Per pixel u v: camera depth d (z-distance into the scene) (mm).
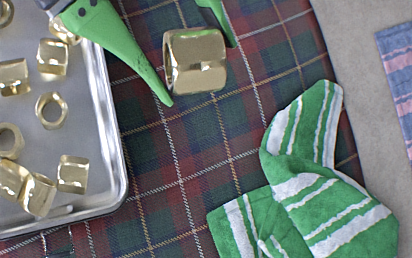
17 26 633
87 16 297
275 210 611
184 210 624
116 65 631
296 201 583
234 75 629
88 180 625
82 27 298
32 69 631
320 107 614
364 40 631
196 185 625
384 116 627
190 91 317
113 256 623
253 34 630
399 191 623
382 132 626
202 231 623
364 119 627
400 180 624
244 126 626
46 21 633
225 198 624
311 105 609
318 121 617
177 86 314
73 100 629
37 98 629
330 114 620
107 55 631
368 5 632
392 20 631
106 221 624
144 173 626
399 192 623
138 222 624
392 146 625
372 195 605
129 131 628
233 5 632
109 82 617
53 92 596
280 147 608
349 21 632
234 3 632
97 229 624
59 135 627
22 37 632
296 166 591
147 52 631
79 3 294
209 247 622
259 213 619
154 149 627
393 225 589
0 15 633
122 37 304
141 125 628
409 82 624
